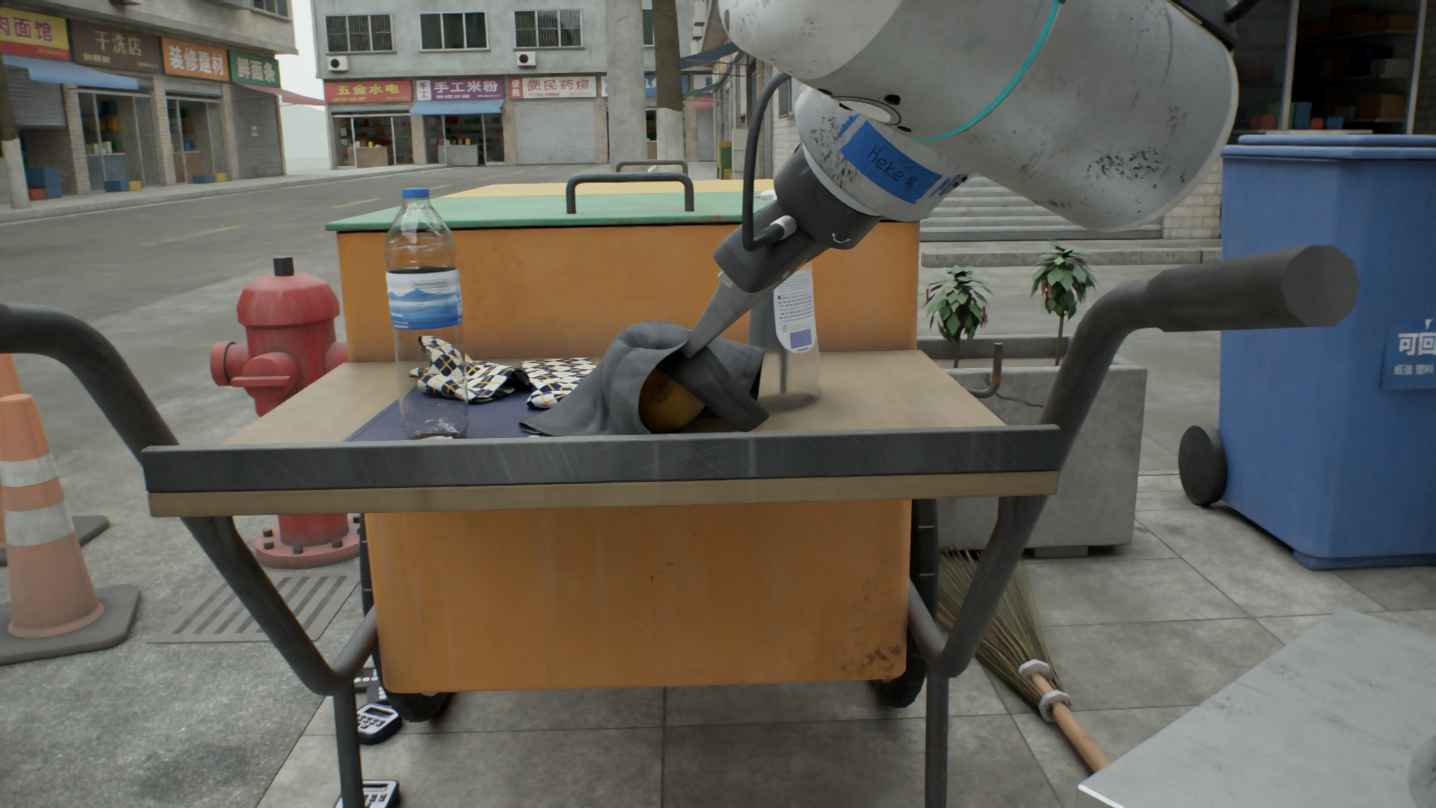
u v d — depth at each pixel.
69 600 1.882
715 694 1.690
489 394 0.850
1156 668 1.741
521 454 0.641
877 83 0.375
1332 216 1.926
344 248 1.001
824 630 1.117
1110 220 0.450
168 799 1.418
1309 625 1.877
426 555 1.079
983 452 0.652
